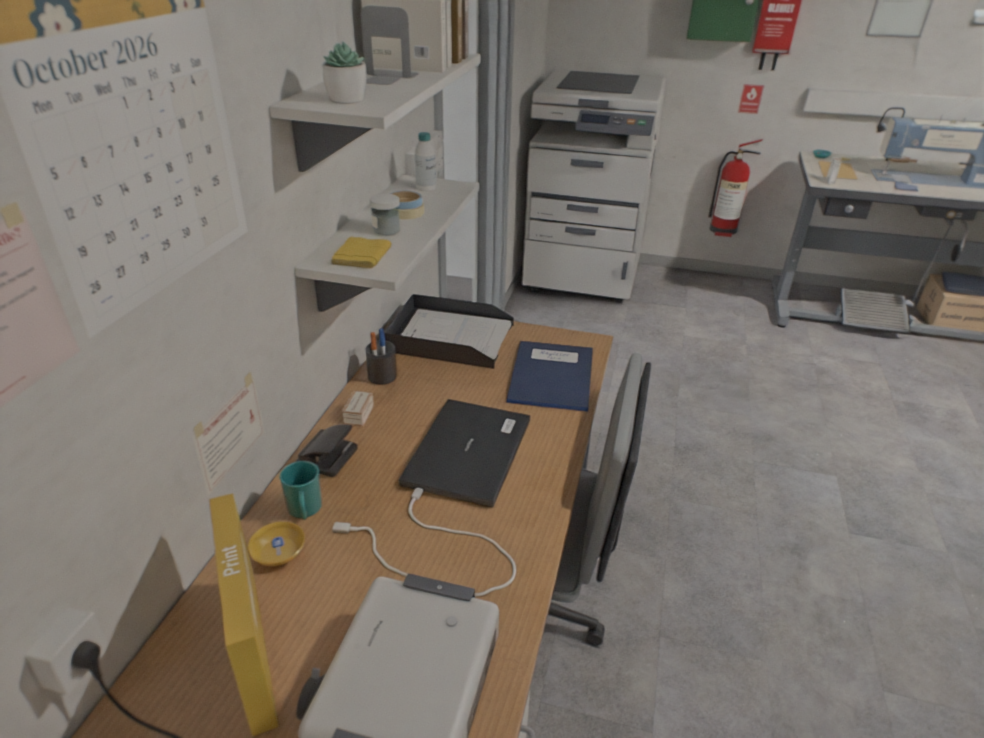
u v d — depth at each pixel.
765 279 4.161
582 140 3.510
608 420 3.016
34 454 0.972
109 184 1.020
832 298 3.975
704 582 2.314
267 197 1.417
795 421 3.035
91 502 1.088
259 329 1.466
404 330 2.130
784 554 2.420
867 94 3.503
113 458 1.117
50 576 1.036
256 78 1.322
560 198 3.599
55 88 0.913
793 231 3.701
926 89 3.474
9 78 0.852
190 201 1.193
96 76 0.971
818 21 3.436
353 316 1.915
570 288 3.833
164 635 1.272
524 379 1.932
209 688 1.190
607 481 1.507
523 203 3.902
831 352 3.502
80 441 1.046
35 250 0.920
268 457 1.589
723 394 3.190
